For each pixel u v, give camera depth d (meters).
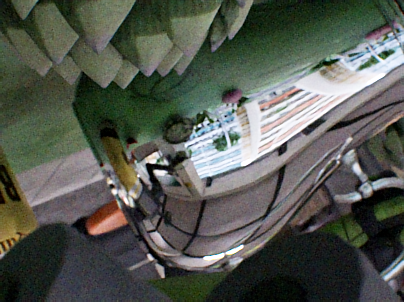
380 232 0.825
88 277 0.056
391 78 0.594
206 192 0.558
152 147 0.553
